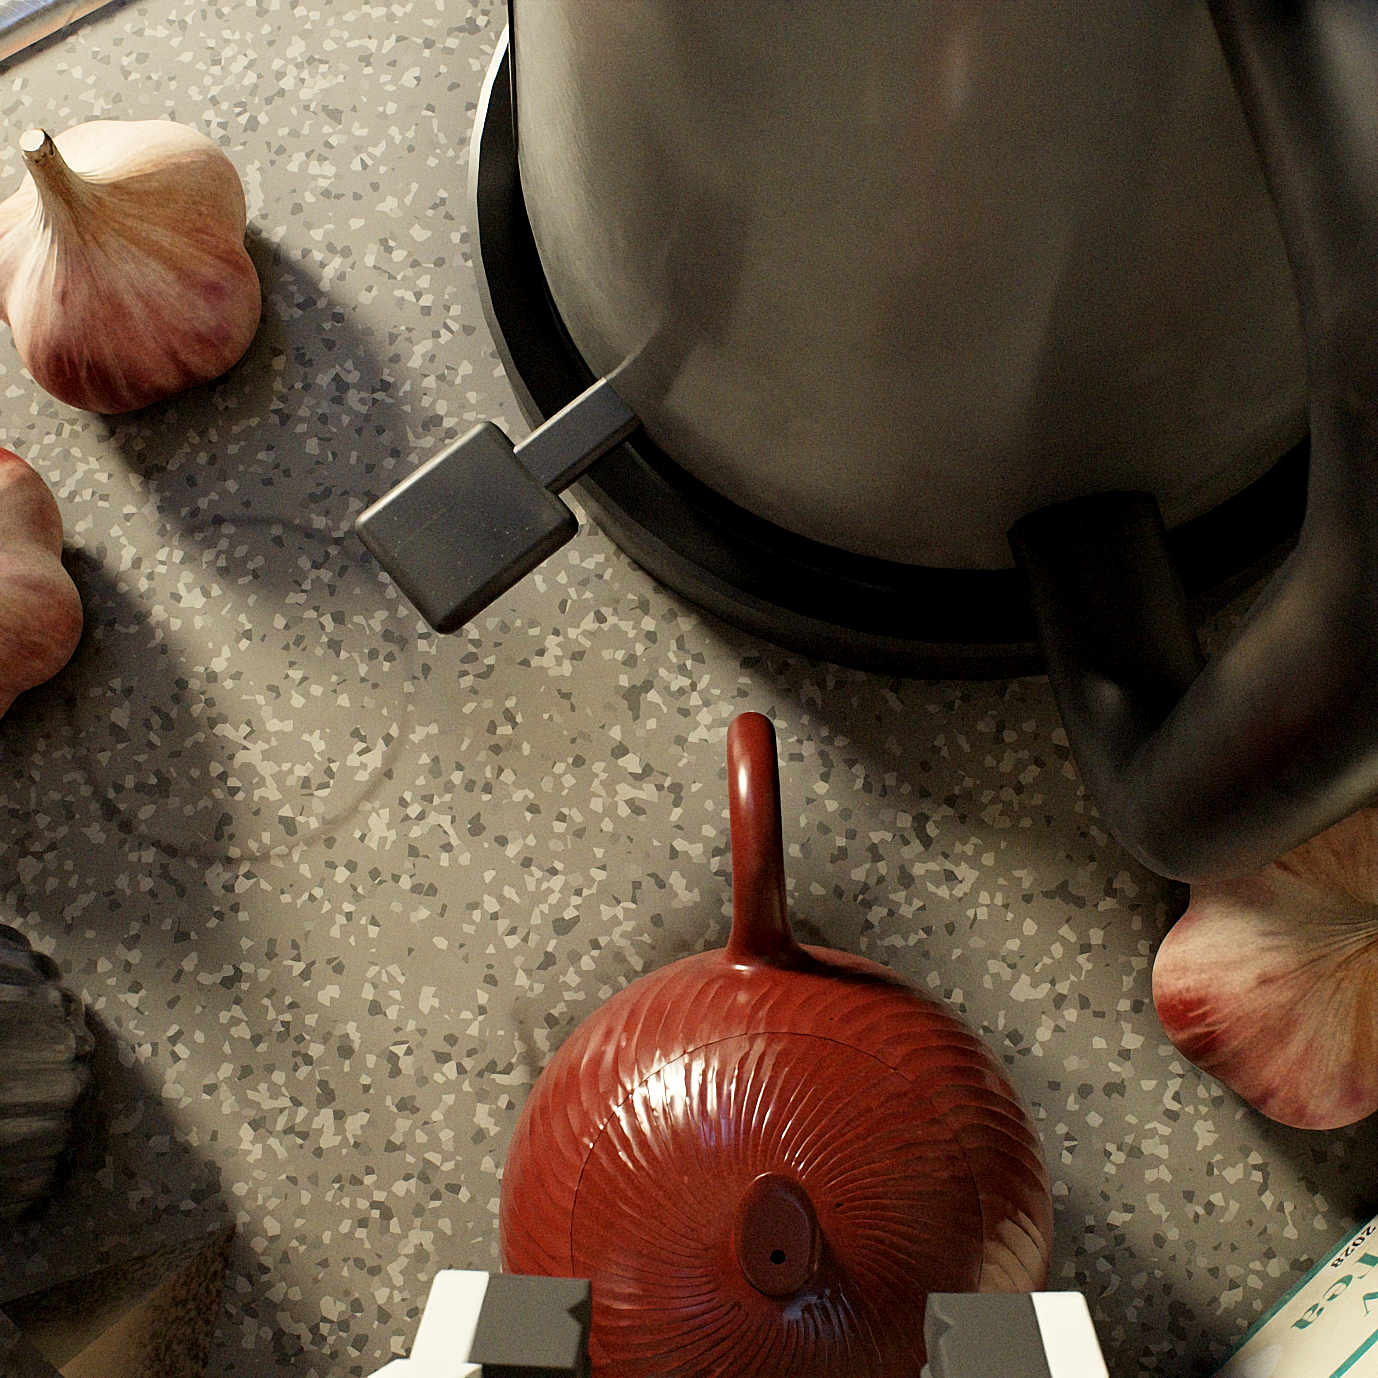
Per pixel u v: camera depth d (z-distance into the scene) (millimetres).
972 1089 250
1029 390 236
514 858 326
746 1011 250
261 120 358
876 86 182
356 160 356
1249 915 290
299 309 349
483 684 333
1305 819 187
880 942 321
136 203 319
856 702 330
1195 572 312
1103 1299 307
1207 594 308
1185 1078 314
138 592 339
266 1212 315
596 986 321
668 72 202
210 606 338
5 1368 310
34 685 325
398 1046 320
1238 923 290
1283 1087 290
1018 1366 156
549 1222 245
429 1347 156
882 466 264
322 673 334
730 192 215
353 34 361
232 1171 316
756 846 253
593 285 273
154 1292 295
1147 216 196
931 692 330
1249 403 255
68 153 324
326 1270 312
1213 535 317
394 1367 153
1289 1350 278
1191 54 169
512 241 330
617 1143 242
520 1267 251
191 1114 319
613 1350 237
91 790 331
